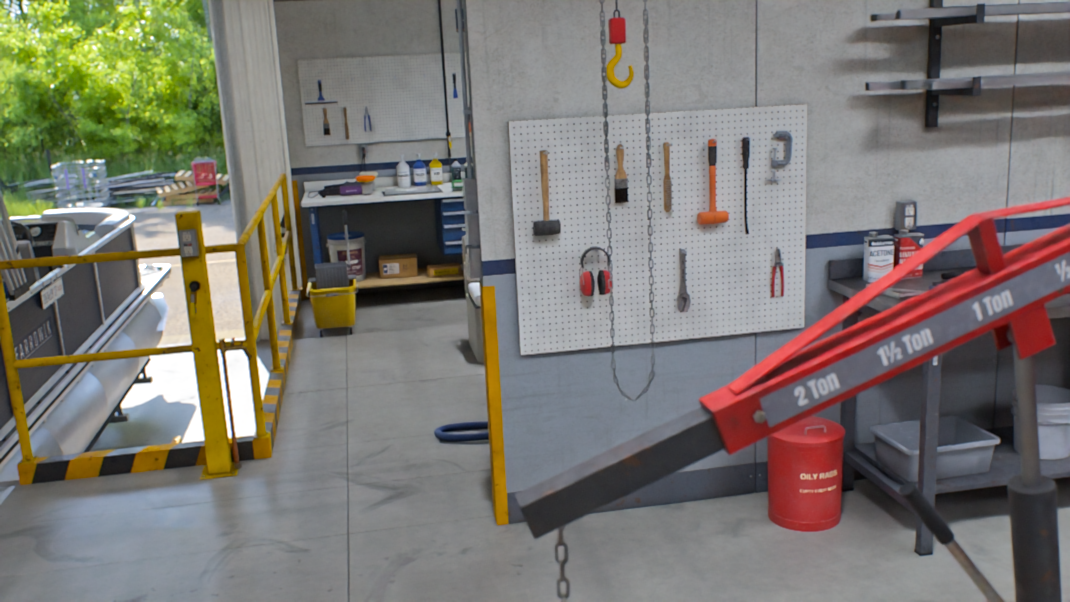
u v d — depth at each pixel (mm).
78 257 4627
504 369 3973
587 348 4018
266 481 4684
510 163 3783
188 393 9910
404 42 8154
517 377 3990
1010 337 1779
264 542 4069
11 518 4415
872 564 3662
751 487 4292
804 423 3990
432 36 8184
